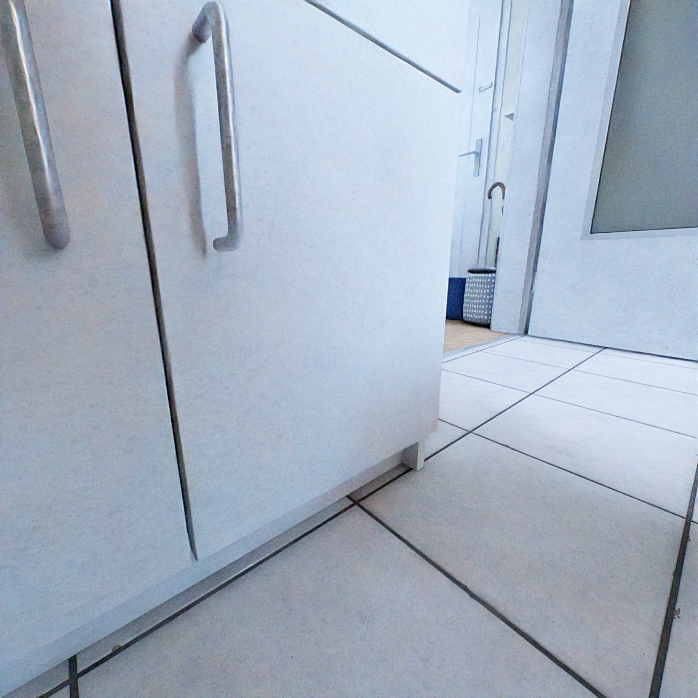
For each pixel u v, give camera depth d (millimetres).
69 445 203
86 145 183
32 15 162
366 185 318
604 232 1238
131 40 187
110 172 192
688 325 1097
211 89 218
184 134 212
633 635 289
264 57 235
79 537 216
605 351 1237
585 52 1187
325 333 319
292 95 254
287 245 275
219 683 255
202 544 275
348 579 340
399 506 443
